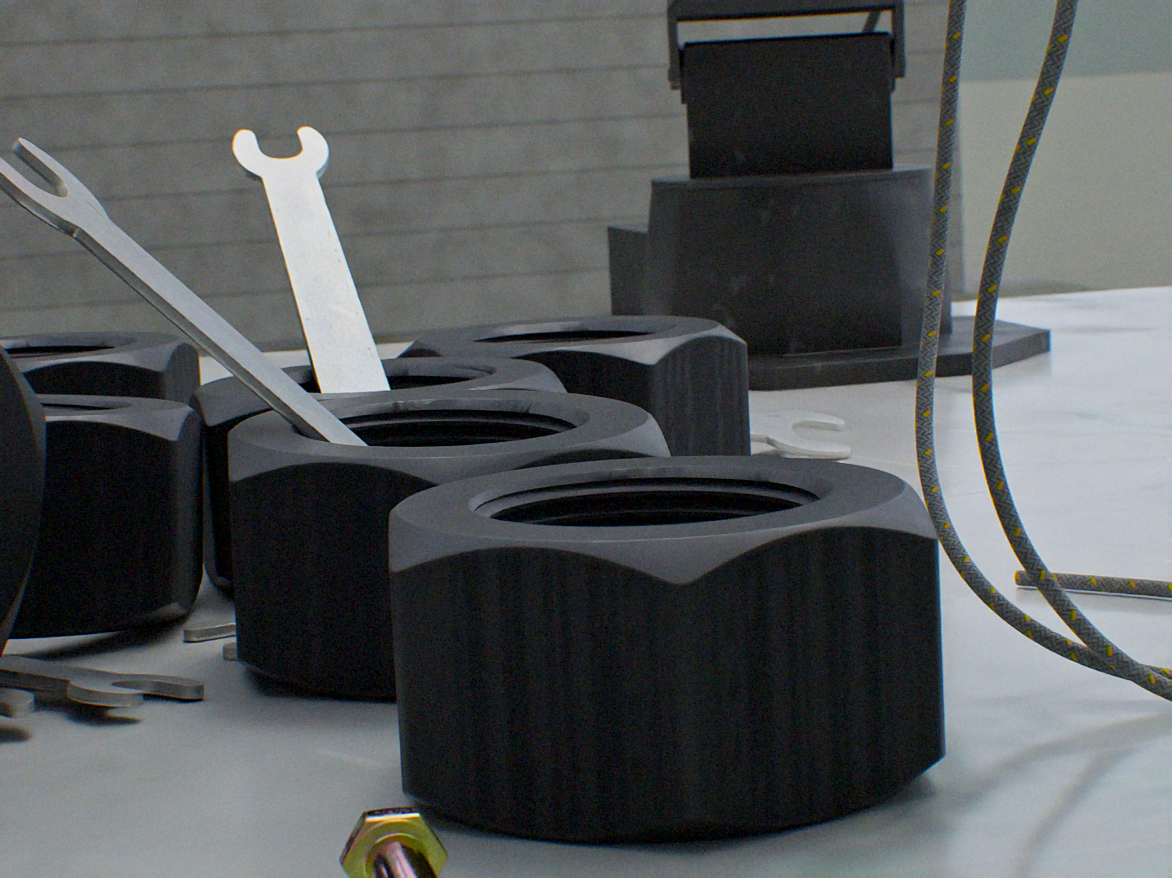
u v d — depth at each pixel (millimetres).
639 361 734
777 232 1065
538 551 421
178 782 480
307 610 536
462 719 432
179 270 9987
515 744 429
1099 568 636
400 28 10091
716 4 1092
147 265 575
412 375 712
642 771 418
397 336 10160
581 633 420
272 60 9983
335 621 534
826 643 428
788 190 1065
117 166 9883
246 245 10040
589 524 495
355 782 473
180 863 428
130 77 9857
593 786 423
